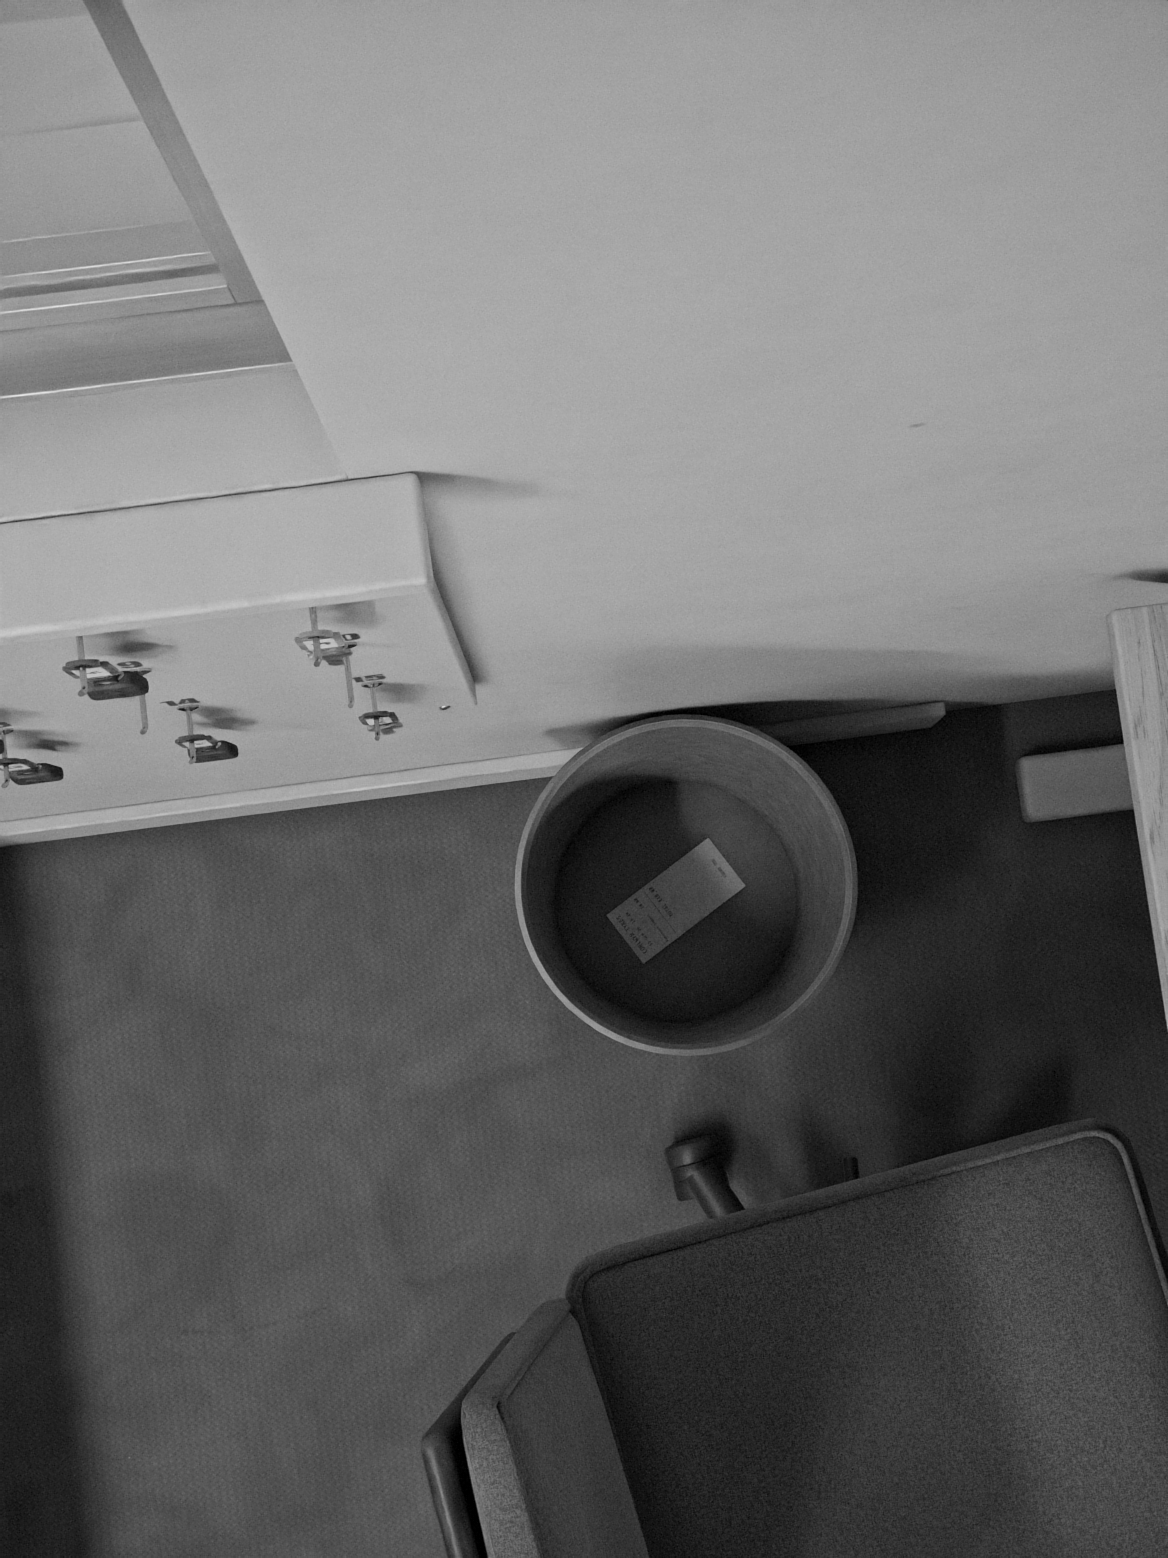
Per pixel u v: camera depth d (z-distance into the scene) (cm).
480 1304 230.7
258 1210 231.5
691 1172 226.8
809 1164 231.6
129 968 233.6
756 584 149.8
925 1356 183.6
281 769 213.3
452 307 85.2
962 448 118.8
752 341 94.6
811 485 122.7
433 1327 230.5
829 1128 231.8
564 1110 232.1
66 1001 233.3
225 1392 230.1
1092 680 225.4
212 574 108.1
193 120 65.8
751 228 80.9
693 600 152.6
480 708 190.2
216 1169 231.9
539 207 76.1
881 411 108.9
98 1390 230.2
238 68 62.8
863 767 234.8
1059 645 197.4
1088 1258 184.7
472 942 233.6
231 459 108.6
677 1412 184.3
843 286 88.9
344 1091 232.4
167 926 233.9
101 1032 233.1
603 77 66.4
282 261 78.1
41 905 234.1
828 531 135.6
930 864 233.9
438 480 111.1
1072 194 81.9
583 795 220.3
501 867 234.2
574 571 137.7
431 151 70.2
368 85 64.9
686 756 220.6
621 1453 185.1
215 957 233.6
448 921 233.8
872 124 72.7
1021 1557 183.8
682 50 65.3
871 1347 183.6
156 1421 229.9
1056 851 233.9
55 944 233.8
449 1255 231.1
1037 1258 184.5
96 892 234.2
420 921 233.8
